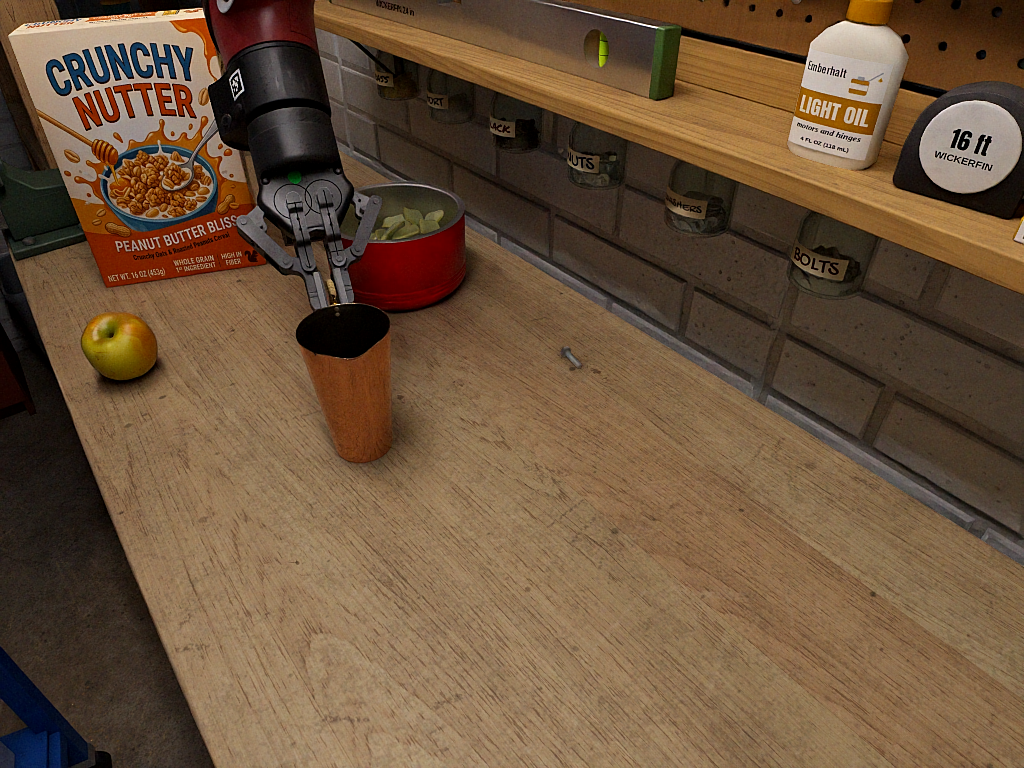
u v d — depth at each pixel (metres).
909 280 0.536
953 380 0.538
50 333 0.778
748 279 0.663
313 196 0.589
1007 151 0.367
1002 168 0.372
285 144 0.561
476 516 0.567
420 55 0.720
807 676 0.456
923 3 0.430
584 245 0.840
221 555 0.534
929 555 0.534
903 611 0.494
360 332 0.599
